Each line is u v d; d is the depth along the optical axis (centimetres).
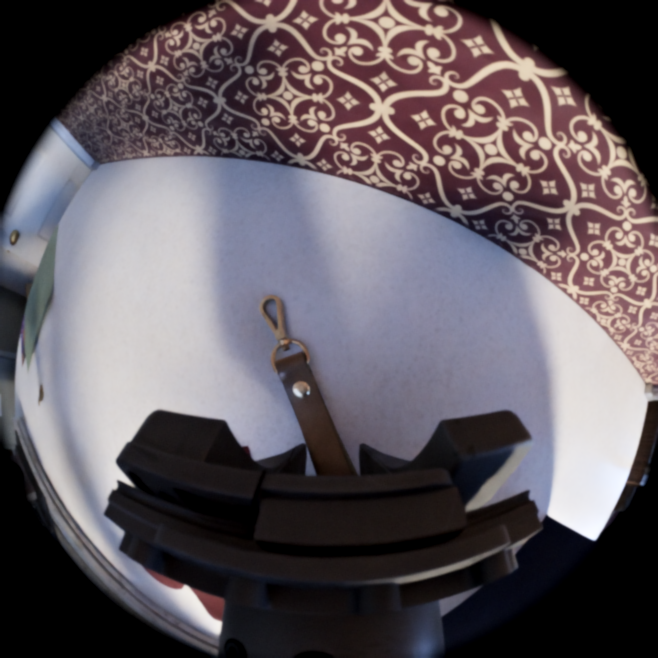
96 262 21.1
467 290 17.4
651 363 9.8
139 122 16.1
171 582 12.2
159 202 21.7
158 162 23.9
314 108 13.1
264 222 19.6
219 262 19.1
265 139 18.0
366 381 16.6
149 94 11.3
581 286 14.3
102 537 13.3
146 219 21.3
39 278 23.4
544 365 15.7
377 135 13.9
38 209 33.2
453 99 8.3
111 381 17.7
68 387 18.0
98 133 17.0
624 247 7.2
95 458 16.1
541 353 16.0
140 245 20.6
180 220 20.6
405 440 15.6
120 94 9.8
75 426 16.9
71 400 17.6
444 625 8.5
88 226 23.2
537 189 10.5
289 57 8.5
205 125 17.0
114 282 20.0
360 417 16.2
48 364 19.0
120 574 11.4
